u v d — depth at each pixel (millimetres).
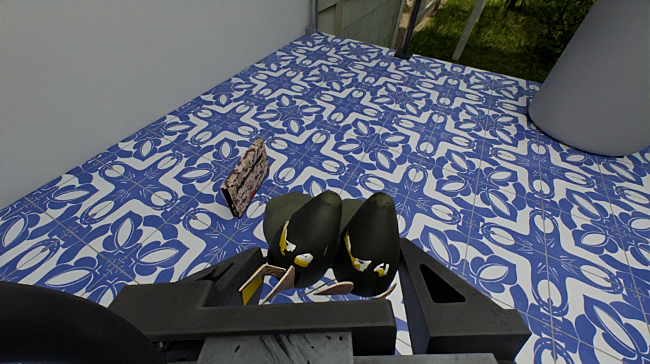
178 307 73
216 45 682
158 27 539
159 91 592
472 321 84
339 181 503
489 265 396
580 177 534
